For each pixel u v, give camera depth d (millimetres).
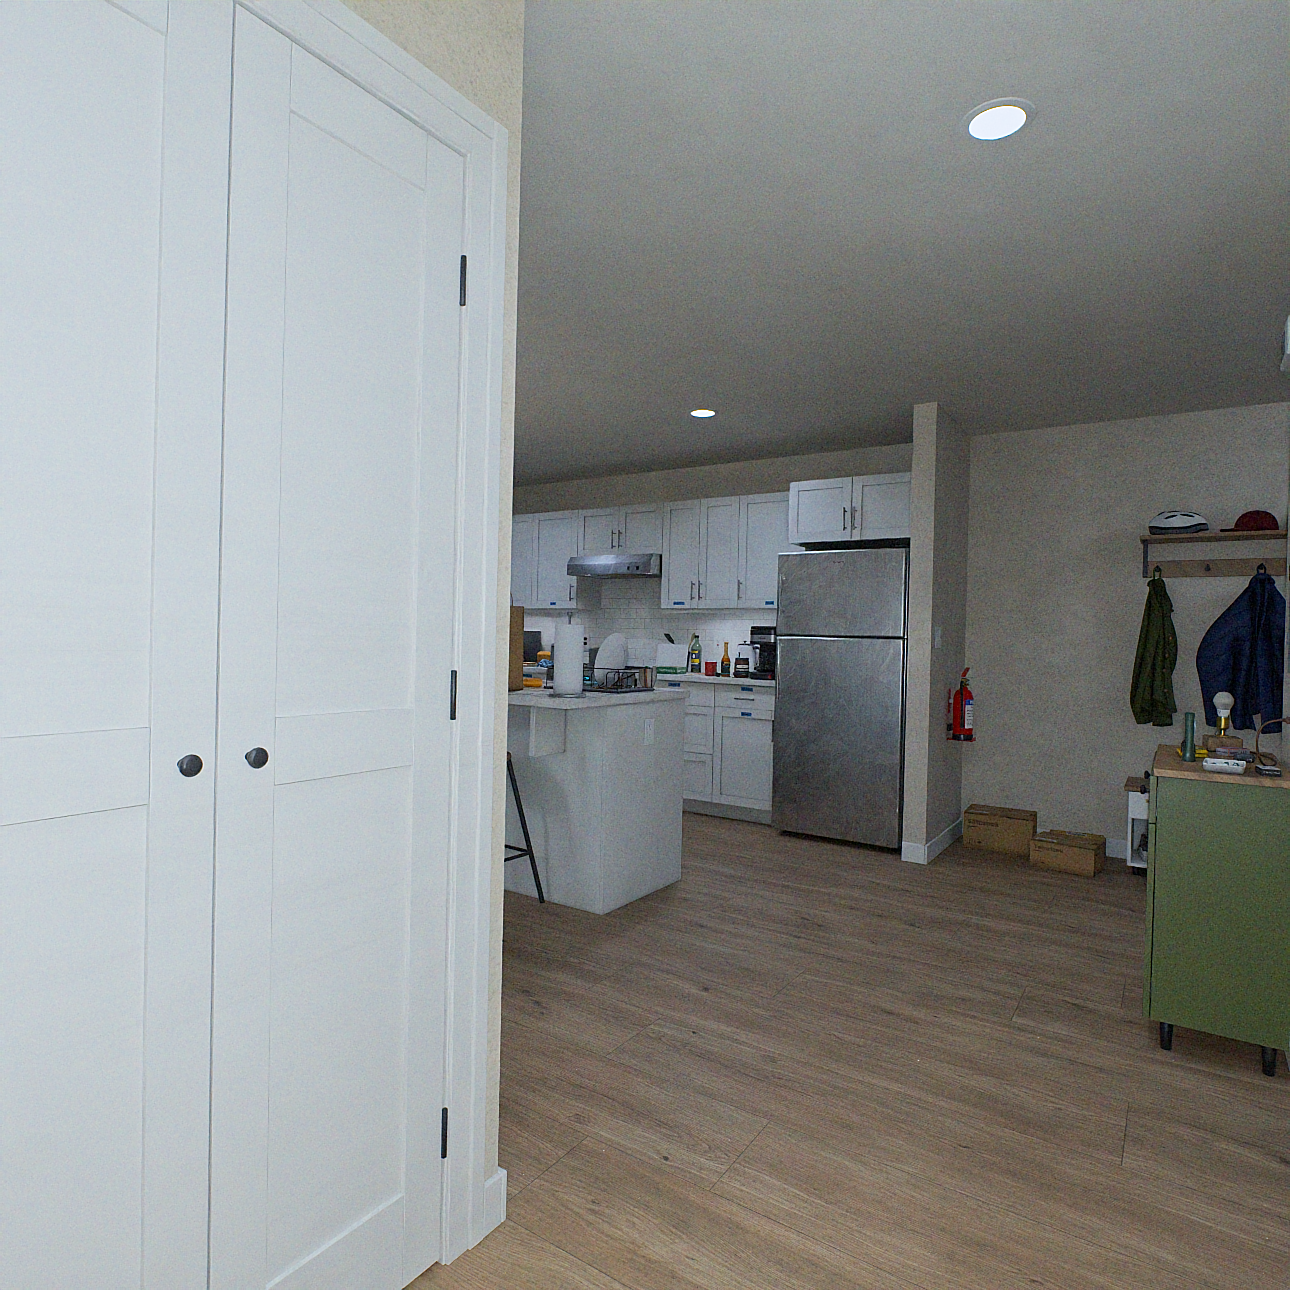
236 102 1103
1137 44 1681
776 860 4244
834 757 4580
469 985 1495
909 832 4291
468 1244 1504
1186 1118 1980
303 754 1215
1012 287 2852
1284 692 2696
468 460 1463
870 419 4596
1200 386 3865
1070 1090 2098
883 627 4431
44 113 925
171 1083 1062
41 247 927
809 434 4965
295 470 1202
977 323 3181
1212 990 2236
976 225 2435
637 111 1945
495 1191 1559
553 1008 2499
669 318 3211
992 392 4046
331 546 1256
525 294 3015
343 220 1259
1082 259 2630
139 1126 1038
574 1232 1558
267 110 1141
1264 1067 2192
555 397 4319
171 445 1045
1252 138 1979
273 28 1152
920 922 3348
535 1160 1770
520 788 3602
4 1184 917
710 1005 2545
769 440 5140
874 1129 1912
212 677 1097
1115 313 3048
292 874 1213
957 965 2906
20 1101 929
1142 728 4401
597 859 3360
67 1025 968
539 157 2143
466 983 1489
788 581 4745
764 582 5321
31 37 912
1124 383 3853
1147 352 3441
